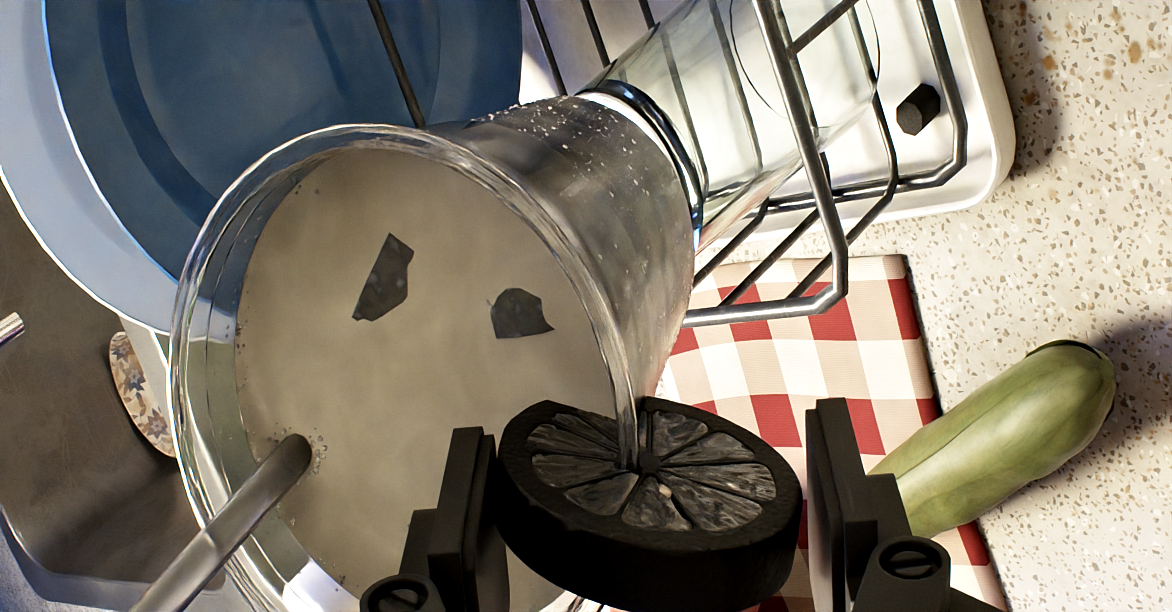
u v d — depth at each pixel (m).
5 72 0.567
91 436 1.452
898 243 0.582
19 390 1.410
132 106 0.535
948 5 0.521
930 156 0.551
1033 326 0.557
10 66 0.569
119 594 1.285
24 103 0.572
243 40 0.567
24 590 1.459
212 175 0.558
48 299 1.431
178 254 0.538
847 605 0.230
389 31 0.576
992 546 0.614
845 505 0.232
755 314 0.502
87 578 1.322
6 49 0.568
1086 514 0.575
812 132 0.461
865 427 0.629
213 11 0.560
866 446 0.634
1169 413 0.533
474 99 0.618
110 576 1.291
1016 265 0.551
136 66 0.540
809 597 0.697
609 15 0.629
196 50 0.556
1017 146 0.530
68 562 1.377
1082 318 0.541
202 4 0.557
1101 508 0.570
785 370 0.648
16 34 0.571
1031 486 0.588
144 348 1.057
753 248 0.634
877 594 0.216
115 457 1.463
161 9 0.548
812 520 0.261
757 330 0.648
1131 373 0.537
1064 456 0.525
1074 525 0.581
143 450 1.476
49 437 1.426
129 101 0.534
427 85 0.615
